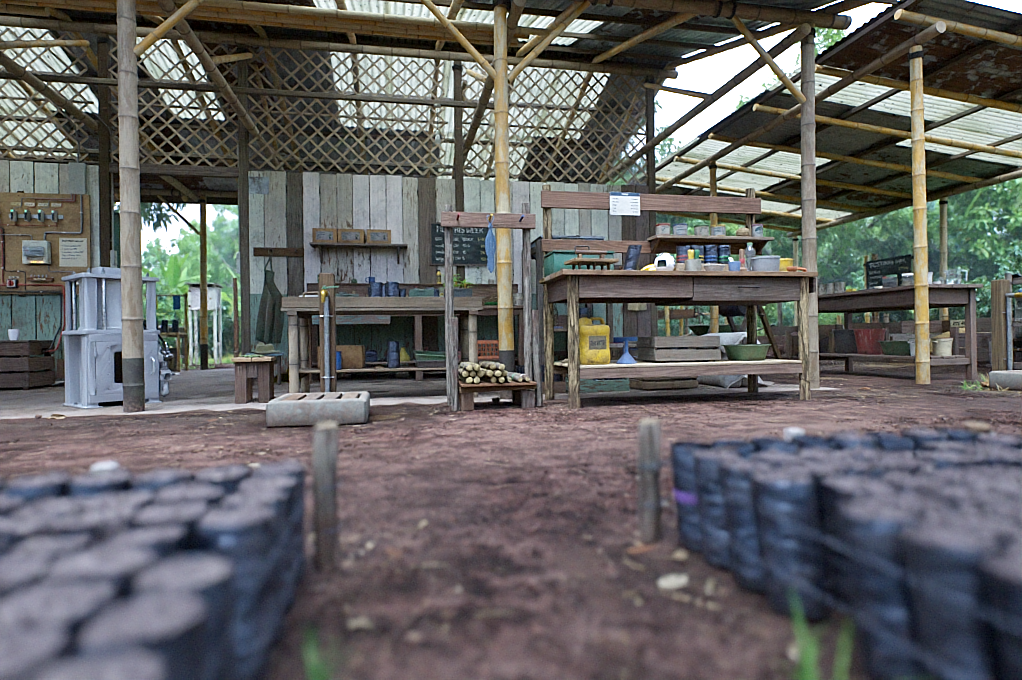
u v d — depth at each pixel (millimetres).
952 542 593
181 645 438
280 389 4930
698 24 5374
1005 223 28420
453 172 7946
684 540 1092
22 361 5246
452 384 3275
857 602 684
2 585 530
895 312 11122
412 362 5823
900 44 4715
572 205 3815
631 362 3476
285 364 6151
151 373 3911
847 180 8528
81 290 3781
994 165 7530
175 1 3857
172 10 3808
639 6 4090
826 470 928
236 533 682
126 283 3411
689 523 1086
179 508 773
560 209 6737
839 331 5976
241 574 677
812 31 4287
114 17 5964
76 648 468
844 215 10417
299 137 8003
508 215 3567
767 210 10226
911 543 607
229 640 532
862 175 8292
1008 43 4643
